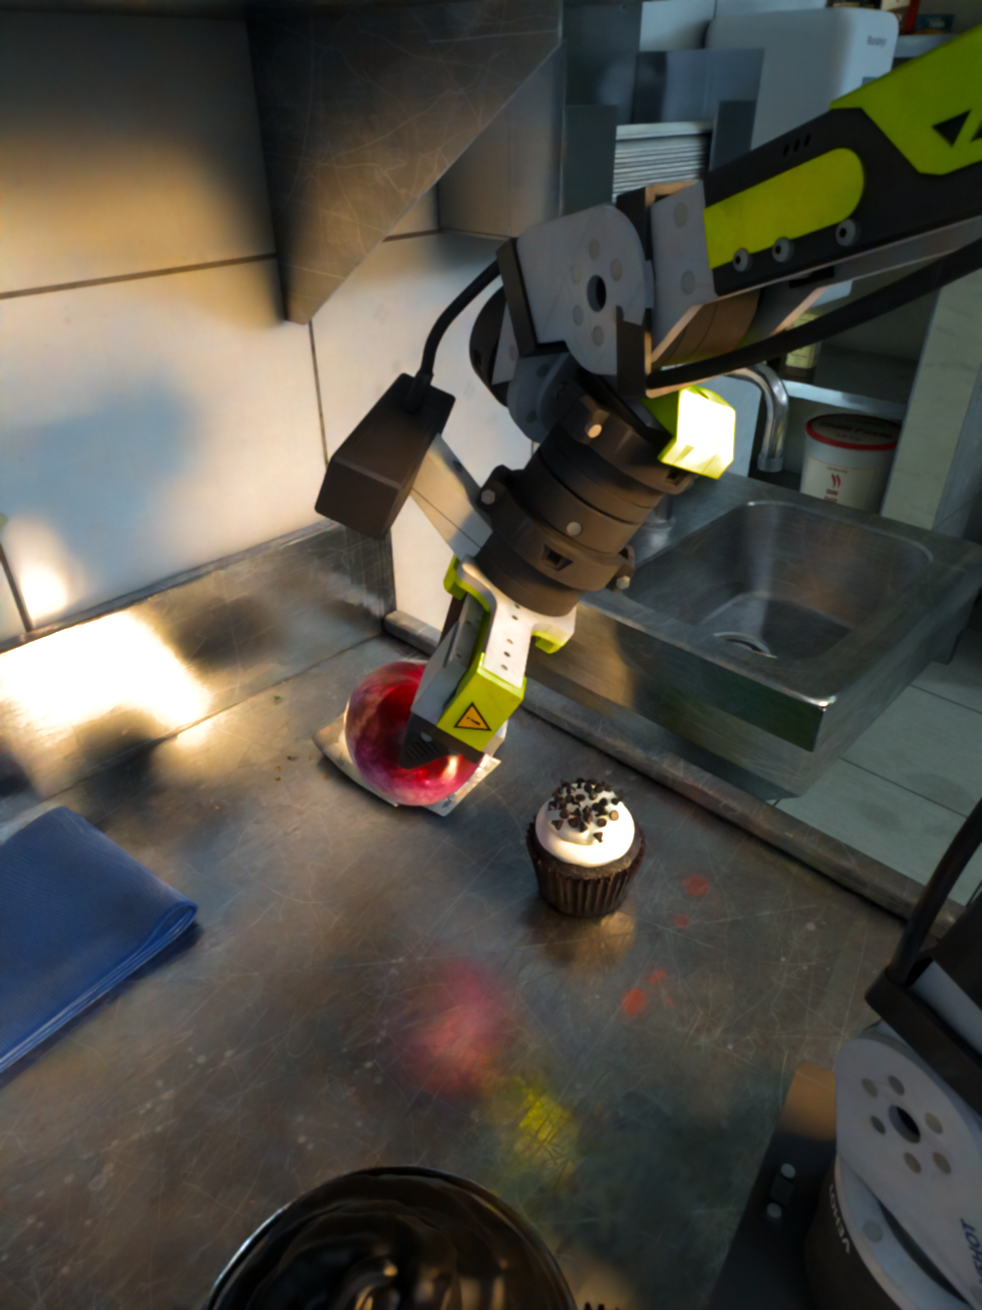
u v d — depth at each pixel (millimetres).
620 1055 446
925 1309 282
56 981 473
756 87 710
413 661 465
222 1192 393
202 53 514
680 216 264
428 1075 438
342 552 722
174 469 602
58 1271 367
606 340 304
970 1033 253
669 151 675
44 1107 426
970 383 1880
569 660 900
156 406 576
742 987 479
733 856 560
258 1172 400
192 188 539
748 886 539
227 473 634
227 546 658
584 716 656
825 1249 329
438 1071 440
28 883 535
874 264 271
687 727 821
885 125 194
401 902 531
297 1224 187
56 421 534
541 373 373
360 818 592
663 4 770
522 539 368
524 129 594
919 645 857
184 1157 406
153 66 498
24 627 568
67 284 509
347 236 538
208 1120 420
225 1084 435
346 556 727
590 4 433
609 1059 445
